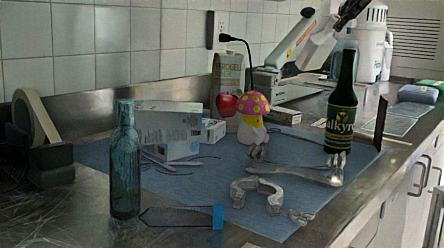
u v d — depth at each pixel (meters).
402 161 0.915
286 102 1.449
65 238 0.545
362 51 1.847
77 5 0.911
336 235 0.592
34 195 0.659
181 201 0.667
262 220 0.621
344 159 0.776
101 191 0.686
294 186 0.749
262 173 0.801
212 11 1.270
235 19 1.411
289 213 0.617
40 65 0.866
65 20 0.894
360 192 0.740
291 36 1.451
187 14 1.208
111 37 1.001
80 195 0.668
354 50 0.884
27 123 0.728
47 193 0.668
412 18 2.038
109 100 1.001
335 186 0.752
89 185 0.706
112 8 0.988
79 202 0.645
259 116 0.954
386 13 1.852
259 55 1.584
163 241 0.551
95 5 0.948
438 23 1.978
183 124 0.806
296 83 1.407
